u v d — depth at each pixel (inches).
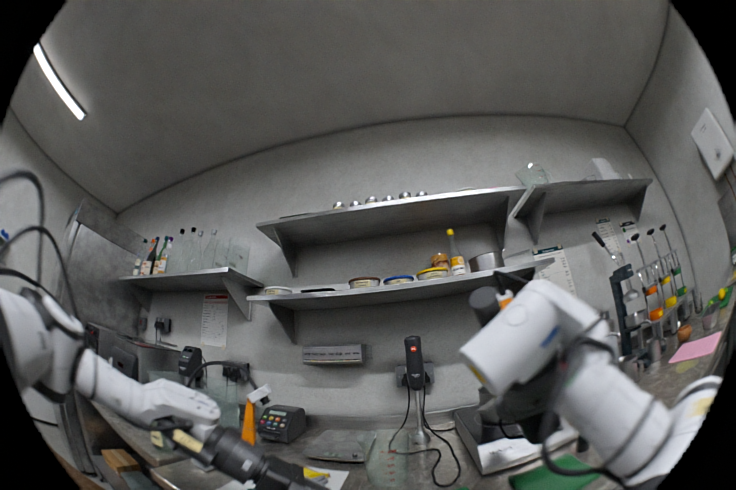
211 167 63.30
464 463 14.55
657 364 10.47
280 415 25.27
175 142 50.51
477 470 12.58
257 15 27.47
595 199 34.34
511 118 52.15
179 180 65.16
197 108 43.28
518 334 6.71
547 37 29.32
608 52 24.63
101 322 30.28
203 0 20.18
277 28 31.18
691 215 19.90
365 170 50.87
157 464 8.03
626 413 2.32
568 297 6.50
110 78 23.19
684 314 12.24
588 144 44.77
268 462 8.65
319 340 36.80
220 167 62.82
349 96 48.95
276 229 37.67
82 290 26.18
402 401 30.44
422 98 50.19
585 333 5.21
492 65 39.98
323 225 37.95
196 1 19.66
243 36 30.81
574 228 36.58
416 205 34.42
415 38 35.89
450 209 36.05
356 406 31.07
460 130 52.22
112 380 5.25
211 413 9.07
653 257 27.77
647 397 2.09
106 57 17.51
